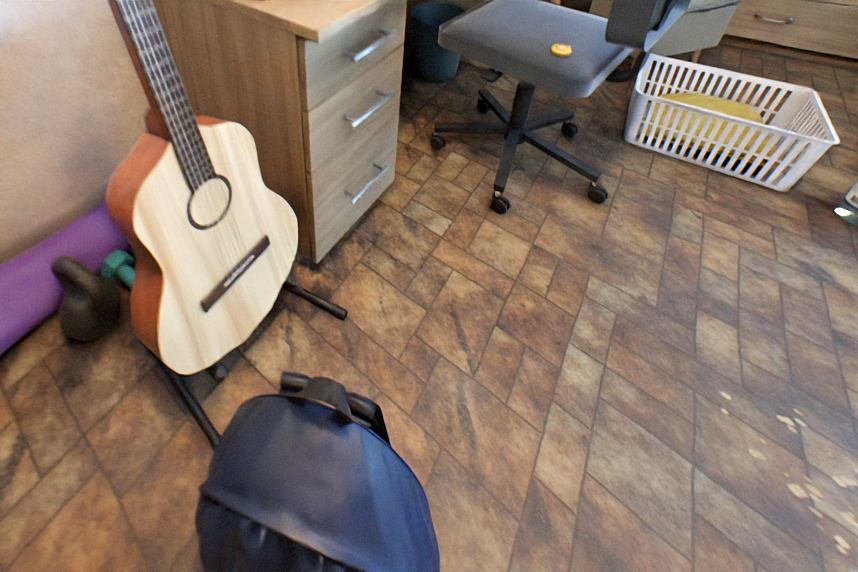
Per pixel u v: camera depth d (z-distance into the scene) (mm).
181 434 874
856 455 870
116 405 918
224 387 937
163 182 740
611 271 1154
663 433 876
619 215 1308
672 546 761
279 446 557
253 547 513
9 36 987
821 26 1966
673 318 1055
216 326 848
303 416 571
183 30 1084
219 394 927
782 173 1450
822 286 1135
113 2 666
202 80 1124
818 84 1894
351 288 1121
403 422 881
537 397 917
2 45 982
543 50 1163
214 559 550
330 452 545
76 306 982
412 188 1412
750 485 825
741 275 1151
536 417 889
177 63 1179
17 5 981
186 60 1138
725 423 894
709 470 837
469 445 852
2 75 1000
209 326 835
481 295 1100
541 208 1333
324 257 1200
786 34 2039
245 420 607
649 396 924
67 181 1197
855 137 1609
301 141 939
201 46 1057
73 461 850
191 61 1122
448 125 1530
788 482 832
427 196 1382
